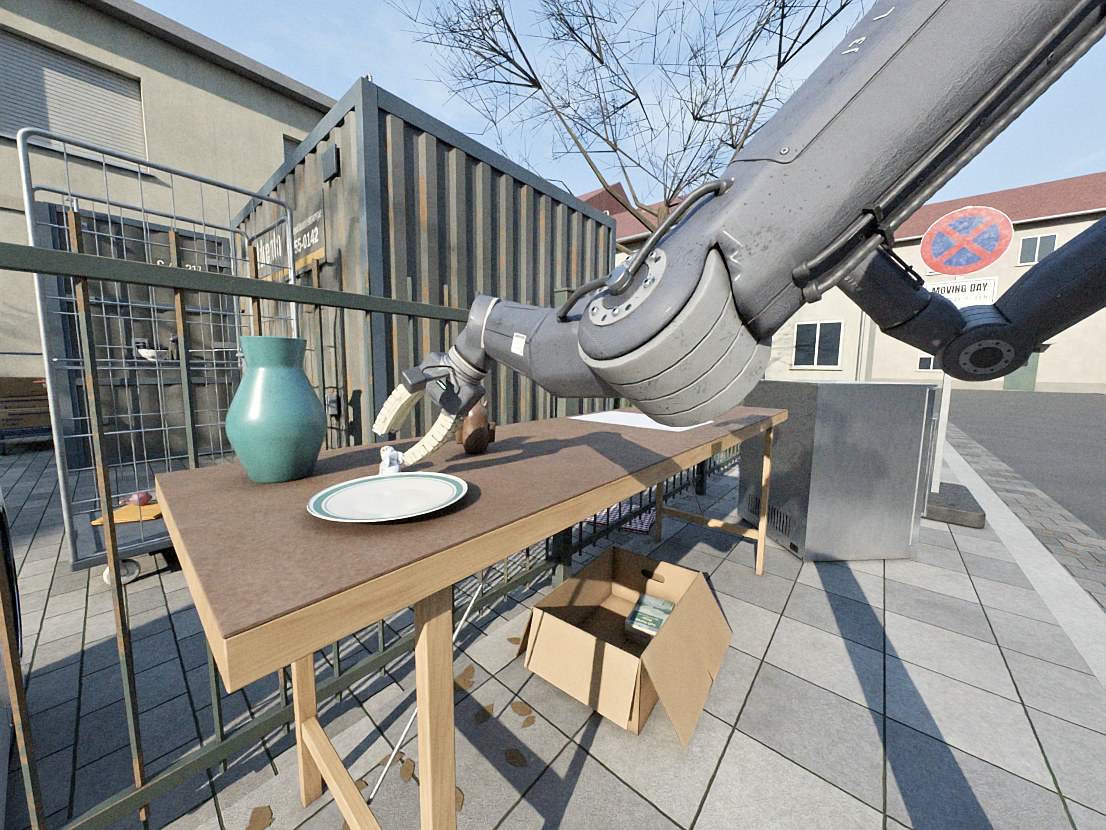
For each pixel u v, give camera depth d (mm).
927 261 2554
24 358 4829
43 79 4849
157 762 875
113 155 1420
